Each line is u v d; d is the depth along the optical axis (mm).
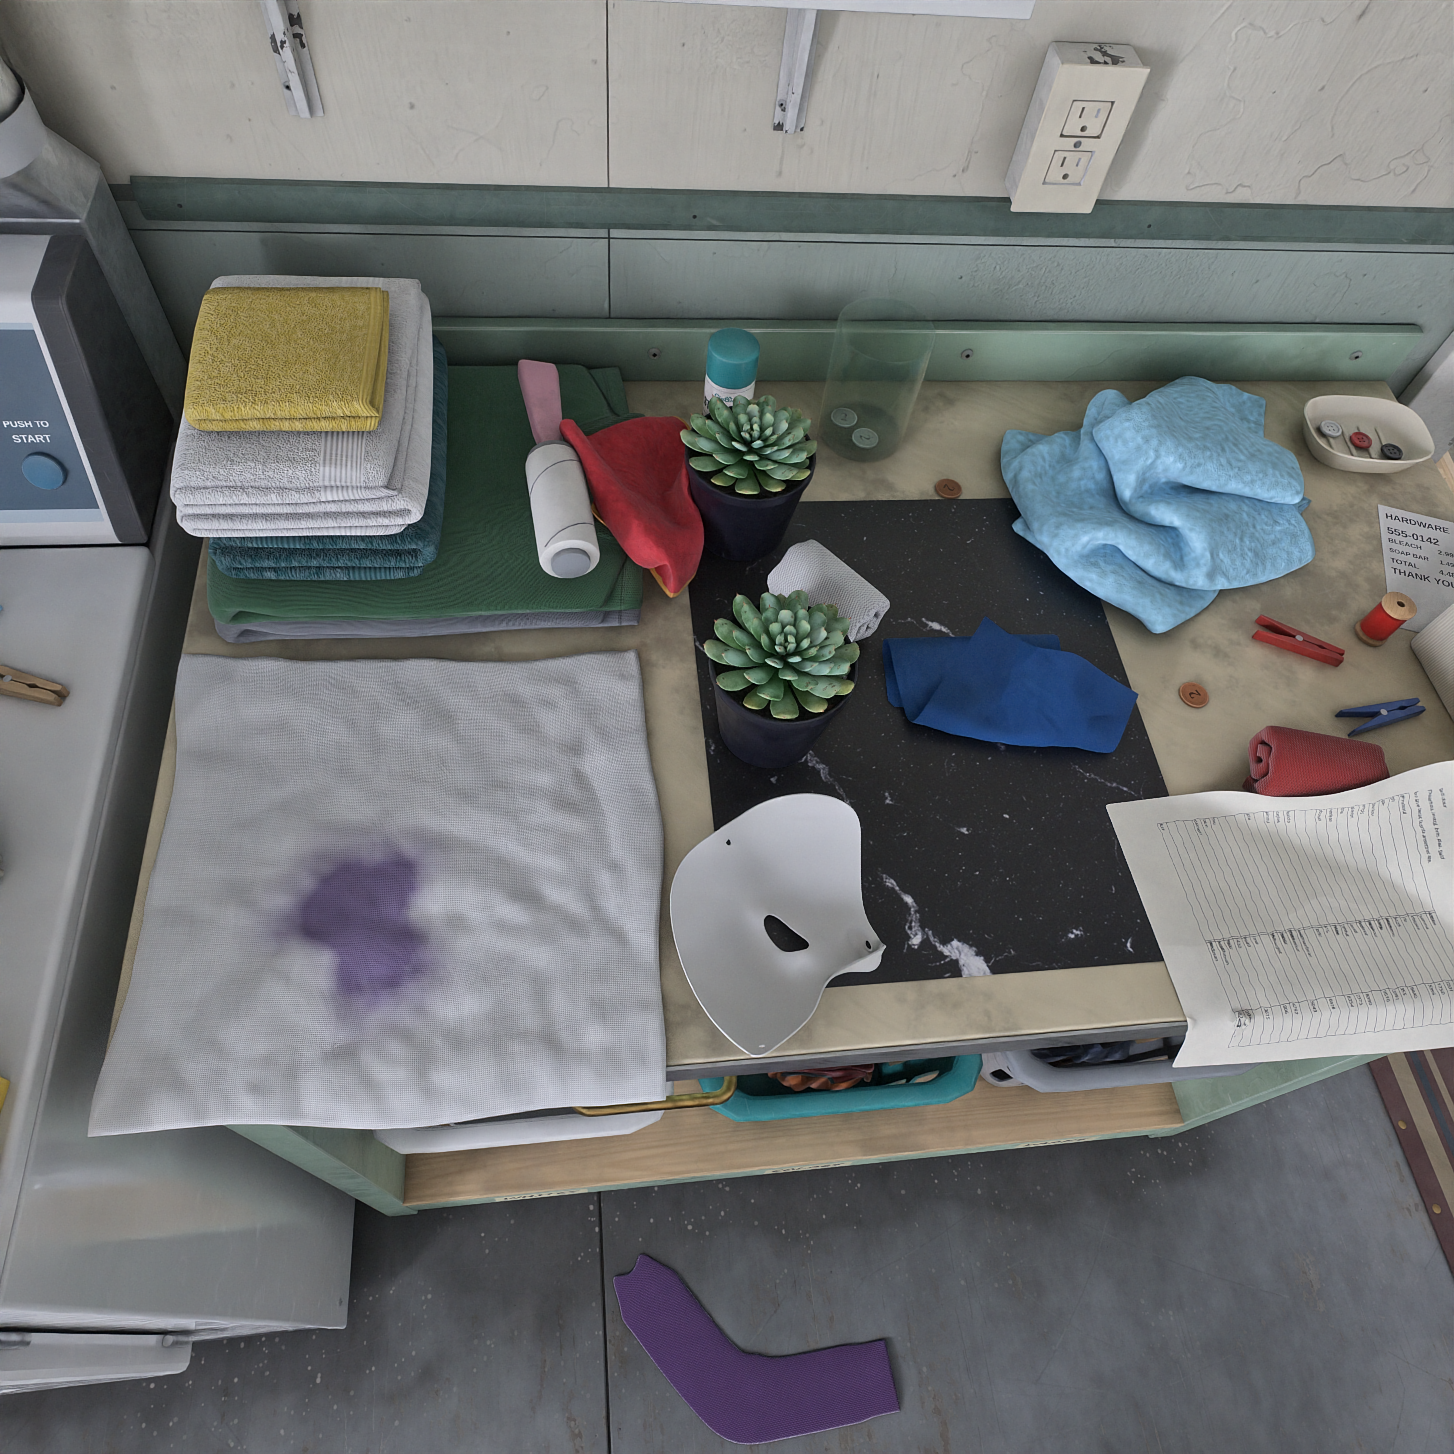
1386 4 777
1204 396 989
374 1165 1165
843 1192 1479
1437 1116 1609
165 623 846
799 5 588
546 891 718
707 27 741
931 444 980
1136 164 867
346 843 723
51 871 681
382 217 829
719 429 815
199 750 748
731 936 709
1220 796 803
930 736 813
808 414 985
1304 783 774
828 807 736
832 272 925
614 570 829
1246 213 912
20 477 771
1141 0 756
